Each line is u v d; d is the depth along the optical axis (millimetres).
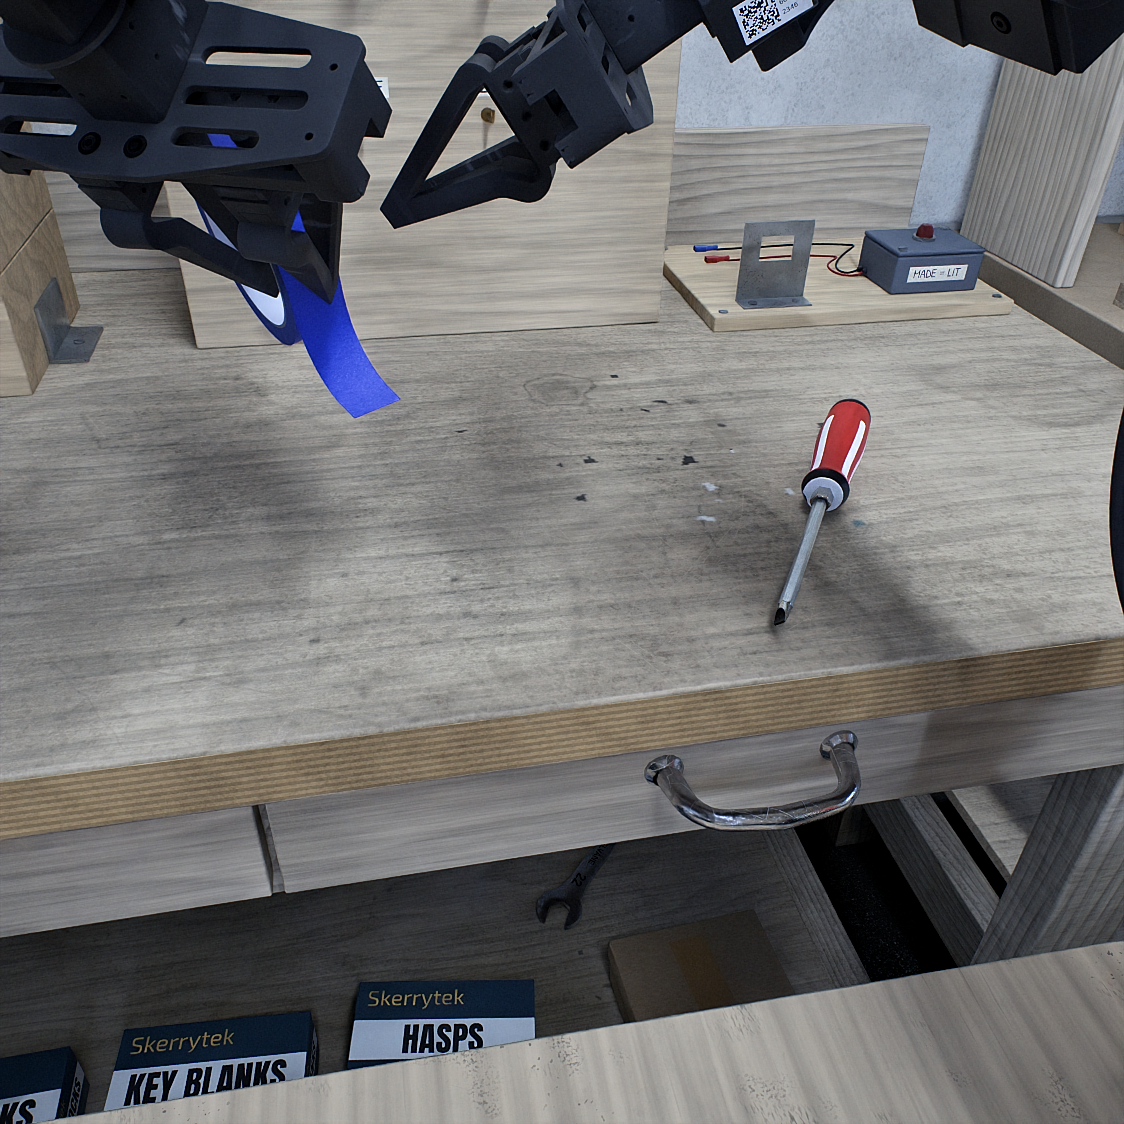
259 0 575
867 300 762
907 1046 461
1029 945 691
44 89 343
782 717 430
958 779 552
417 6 593
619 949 987
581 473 554
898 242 774
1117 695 537
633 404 629
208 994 1004
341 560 479
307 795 398
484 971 1032
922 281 771
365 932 1067
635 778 495
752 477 555
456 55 613
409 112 626
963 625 447
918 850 1228
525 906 1098
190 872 468
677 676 414
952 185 944
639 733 417
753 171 878
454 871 1135
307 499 525
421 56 609
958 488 549
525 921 1082
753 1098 440
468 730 396
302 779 393
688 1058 454
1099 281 847
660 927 1079
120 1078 864
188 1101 433
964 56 876
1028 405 640
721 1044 460
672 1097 439
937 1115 435
